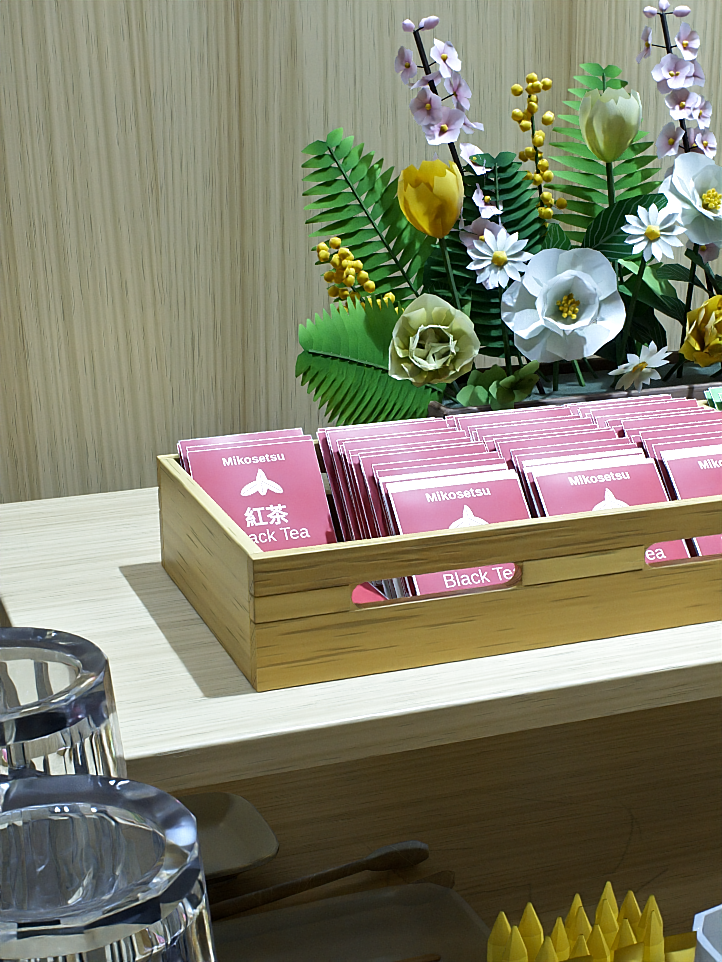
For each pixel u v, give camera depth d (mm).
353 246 871
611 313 836
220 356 959
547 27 978
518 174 871
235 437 755
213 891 837
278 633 616
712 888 834
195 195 929
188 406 961
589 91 885
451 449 723
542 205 886
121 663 650
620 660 647
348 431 755
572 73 991
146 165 914
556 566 652
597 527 654
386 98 954
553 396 894
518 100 983
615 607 668
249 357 966
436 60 847
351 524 734
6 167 887
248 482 734
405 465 707
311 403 988
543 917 809
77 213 908
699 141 906
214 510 666
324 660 626
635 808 921
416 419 789
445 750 998
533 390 910
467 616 644
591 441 739
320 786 952
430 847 880
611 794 938
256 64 921
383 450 734
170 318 943
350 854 873
